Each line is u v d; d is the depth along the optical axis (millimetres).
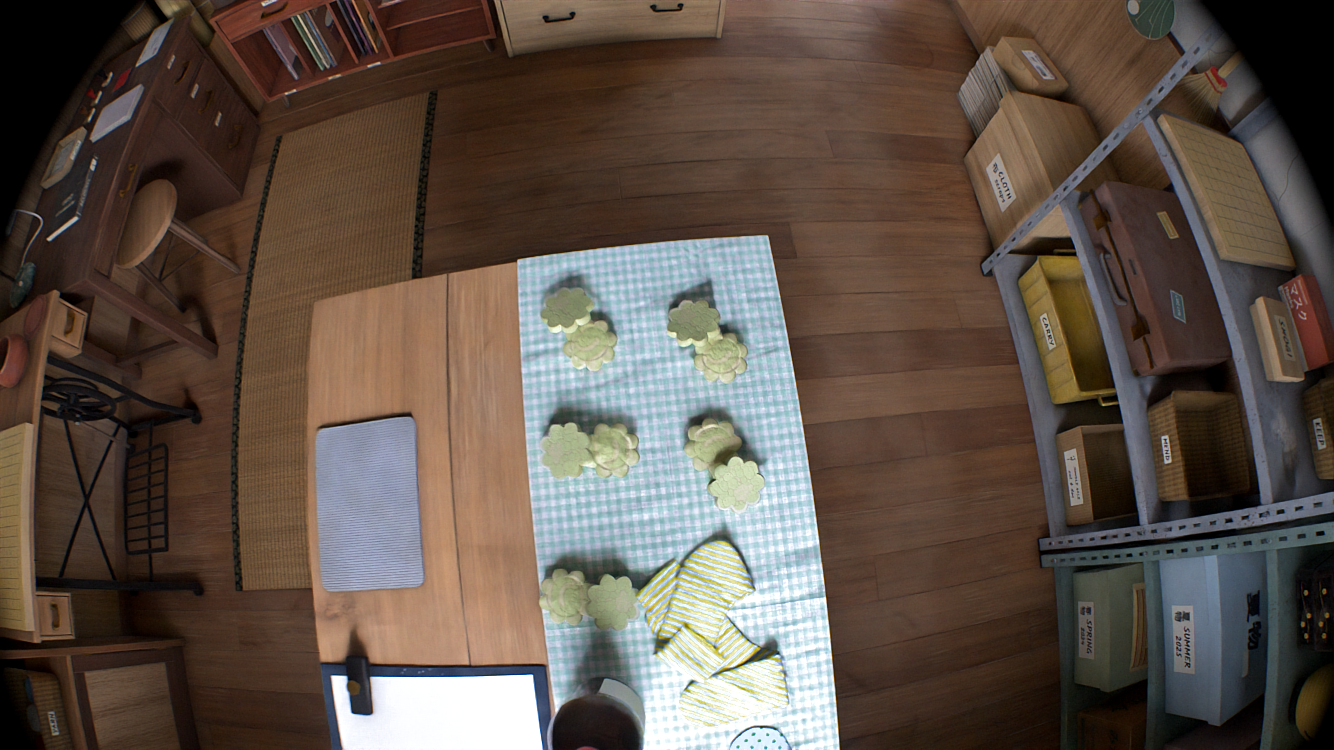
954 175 1798
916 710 1520
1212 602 904
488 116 1787
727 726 824
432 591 845
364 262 1686
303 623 1512
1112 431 1552
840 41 1889
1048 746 1500
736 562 852
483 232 1711
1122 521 1518
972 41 1927
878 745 1503
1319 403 697
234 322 1653
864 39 1898
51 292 873
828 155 1787
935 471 1628
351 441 872
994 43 1790
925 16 1948
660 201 1739
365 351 900
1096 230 1189
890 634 1554
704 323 887
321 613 832
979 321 1708
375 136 1768
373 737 800
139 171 1117
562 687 827
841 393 1657
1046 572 1589
